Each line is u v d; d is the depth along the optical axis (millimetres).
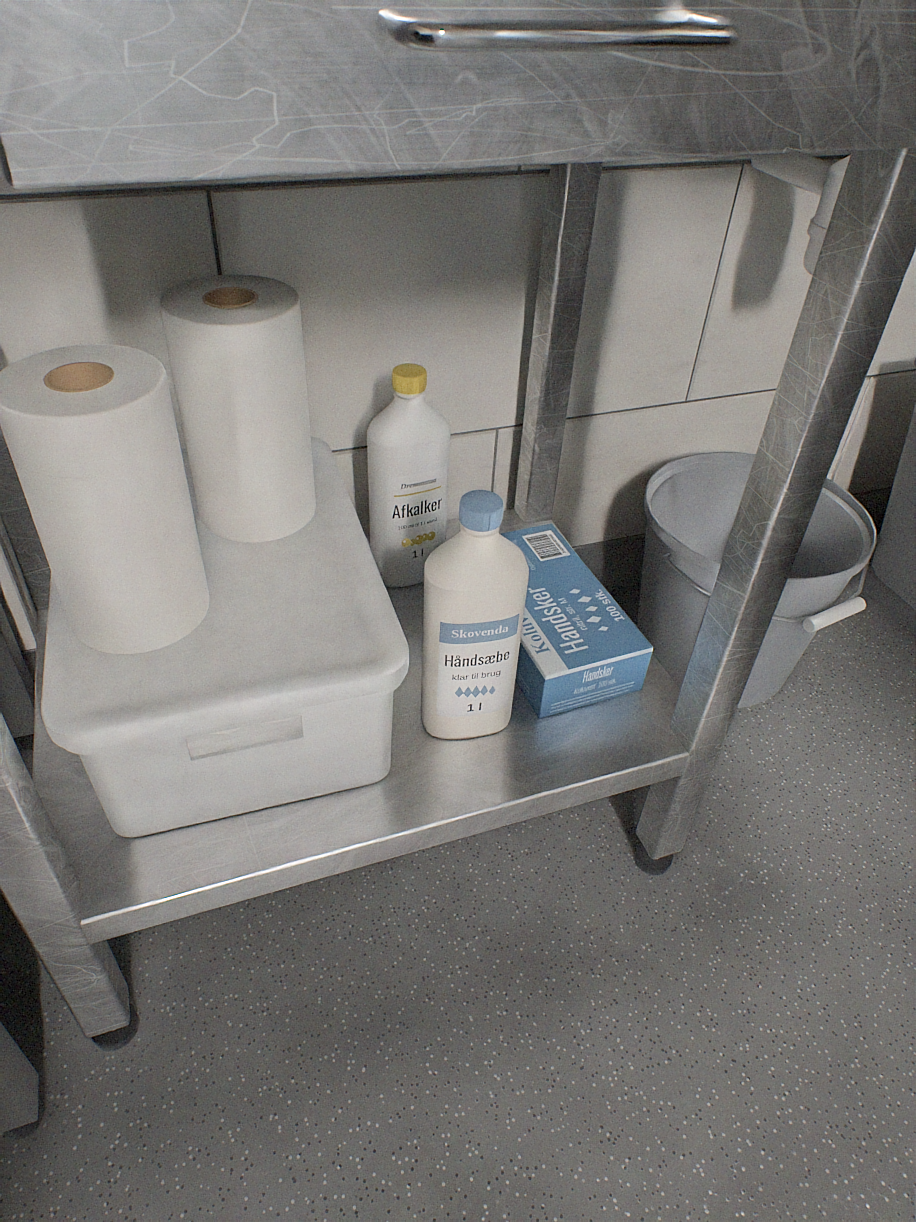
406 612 943
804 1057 805
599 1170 726
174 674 645
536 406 981
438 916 900
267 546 774
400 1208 699
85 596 620
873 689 1190
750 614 690
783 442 596
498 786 765
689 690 780
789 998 848
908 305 1171
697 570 1004
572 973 858
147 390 554
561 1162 730
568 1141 742
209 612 701
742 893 936
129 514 581
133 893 670
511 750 798
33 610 1005
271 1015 814
